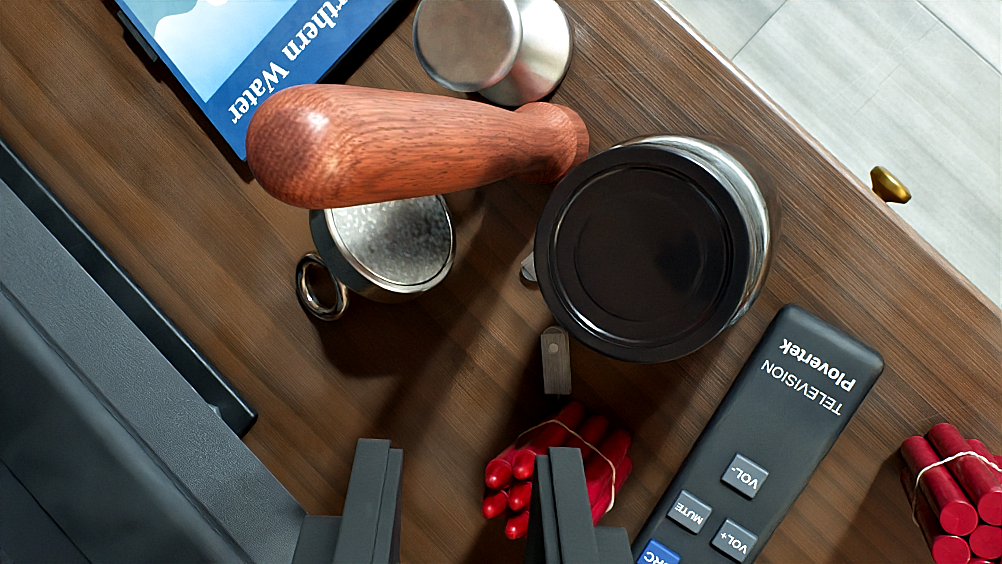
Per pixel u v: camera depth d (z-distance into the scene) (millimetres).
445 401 509
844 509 453
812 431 434
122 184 554
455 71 406
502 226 486
